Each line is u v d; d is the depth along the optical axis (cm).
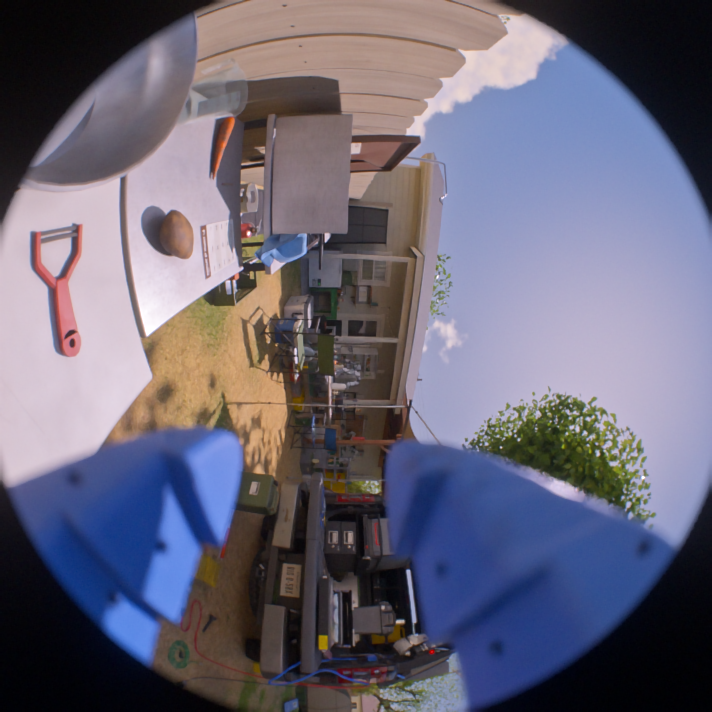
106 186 13.3
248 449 253.0
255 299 274.3
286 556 160.1
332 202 58.9
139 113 9.5
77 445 12.8
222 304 175.0
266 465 313.9
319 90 41.2
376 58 26.1
